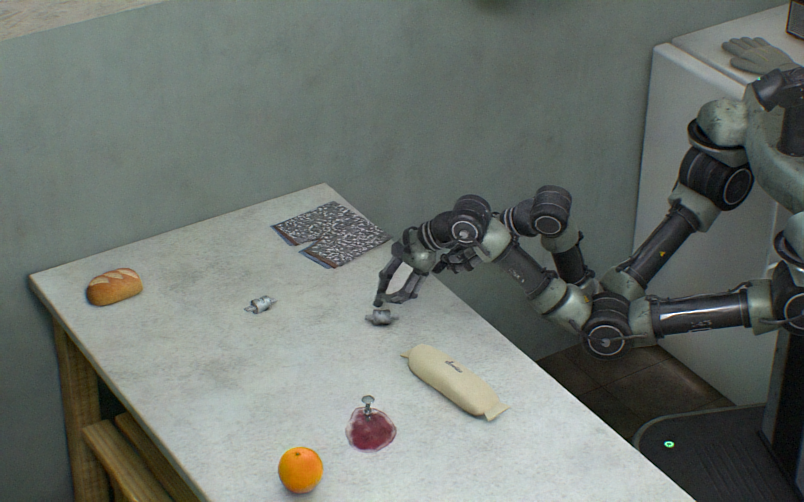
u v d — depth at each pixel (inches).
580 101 158.38
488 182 156.54
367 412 115.98
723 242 158.26
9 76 123.43
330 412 117.36
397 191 150.59
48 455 142.23
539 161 159.06
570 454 113.79
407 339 124.83
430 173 151.84
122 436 134.26
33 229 130.81
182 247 135.18
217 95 134.67
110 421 135.78
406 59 143.98
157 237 136.41
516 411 117.69
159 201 136.35
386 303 128.79
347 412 117.38
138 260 133.49
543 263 166.15
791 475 140.63
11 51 122.57
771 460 143.45
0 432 138.24
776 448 143.16
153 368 121.45
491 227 122.13
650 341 123.36
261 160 140.27
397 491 110.39
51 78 125.48
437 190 153.32
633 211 170.14
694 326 122.65
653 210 166.30
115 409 144.01
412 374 121.19
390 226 152.12
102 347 123.55
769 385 143.24
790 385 138.86
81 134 129.23
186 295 129.40
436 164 151.73
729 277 158.99
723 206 133.80
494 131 153.88
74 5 123.74
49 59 124.63
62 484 144.60
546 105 156.09
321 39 137.89
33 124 126.45
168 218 137.66
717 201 133.14
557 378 170.02
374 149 146.72
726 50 157.11
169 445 114.12
